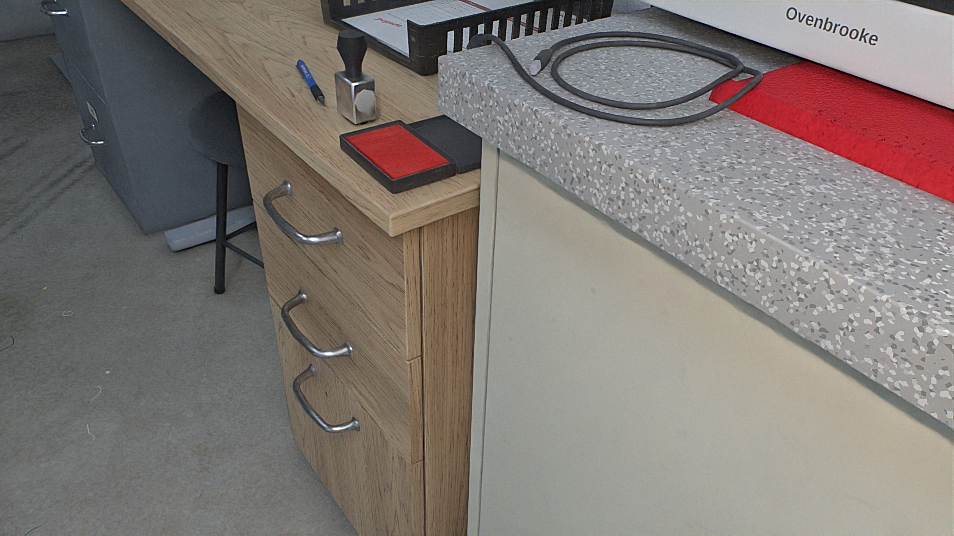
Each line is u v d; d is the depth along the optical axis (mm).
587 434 587
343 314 902
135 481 1305
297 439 1318
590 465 598
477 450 763
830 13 459
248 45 984
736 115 442
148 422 1414
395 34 1017
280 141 876
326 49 983
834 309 322
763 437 436
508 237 583
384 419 911
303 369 1132
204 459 1348
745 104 441
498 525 784
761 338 412
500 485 747
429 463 909
